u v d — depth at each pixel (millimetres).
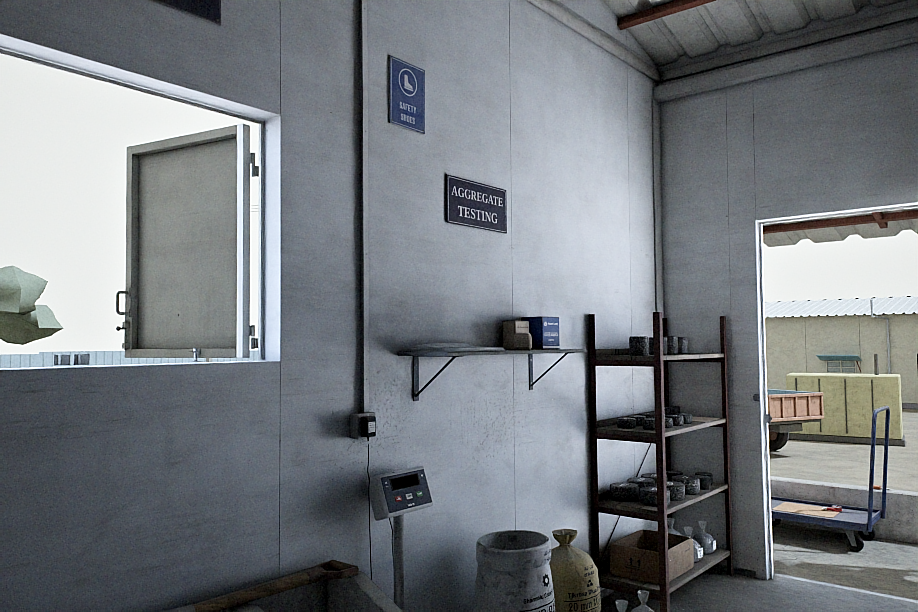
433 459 2937
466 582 3069
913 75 3845
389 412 2756
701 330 4496
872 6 3975
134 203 2739
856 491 5219
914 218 4448
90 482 1914
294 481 2409
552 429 3621
